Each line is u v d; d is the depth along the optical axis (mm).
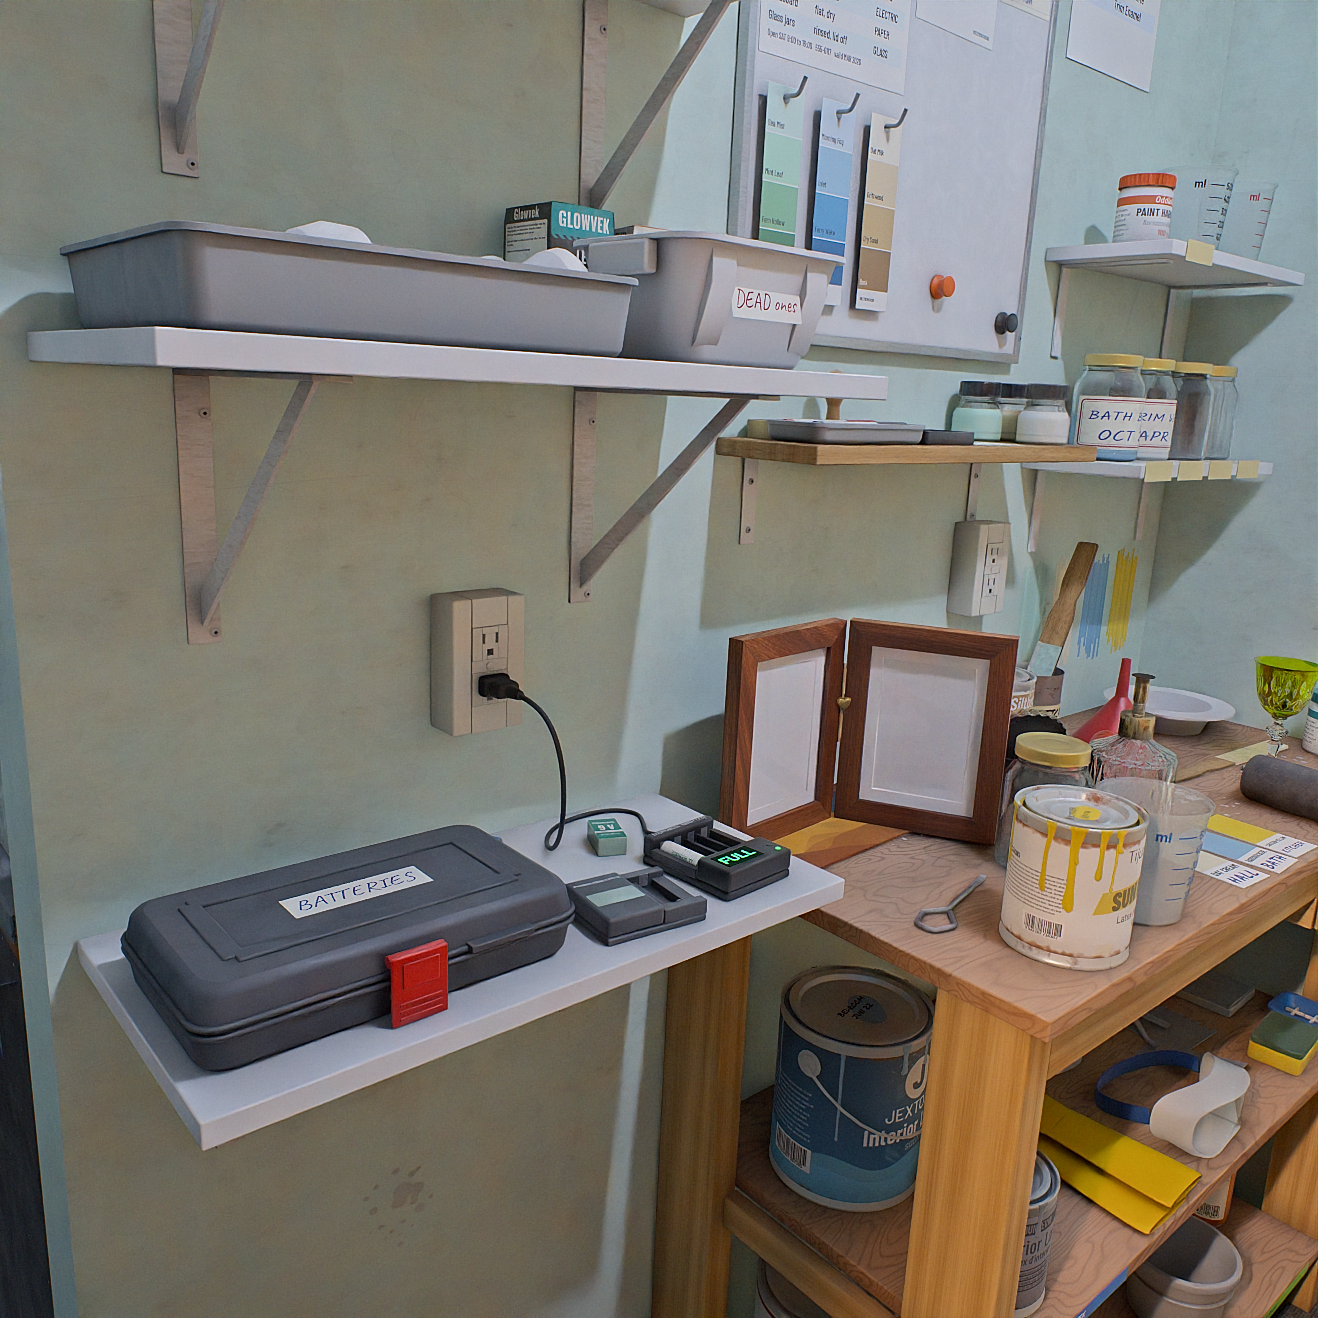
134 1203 866
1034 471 1494
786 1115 1192
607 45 933
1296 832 1248
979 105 1247
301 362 558
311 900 748
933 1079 944
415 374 600
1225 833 1232
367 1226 1018
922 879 1080
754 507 1154
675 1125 1229
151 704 798
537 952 785
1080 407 1410
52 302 707
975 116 1246
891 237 1179
